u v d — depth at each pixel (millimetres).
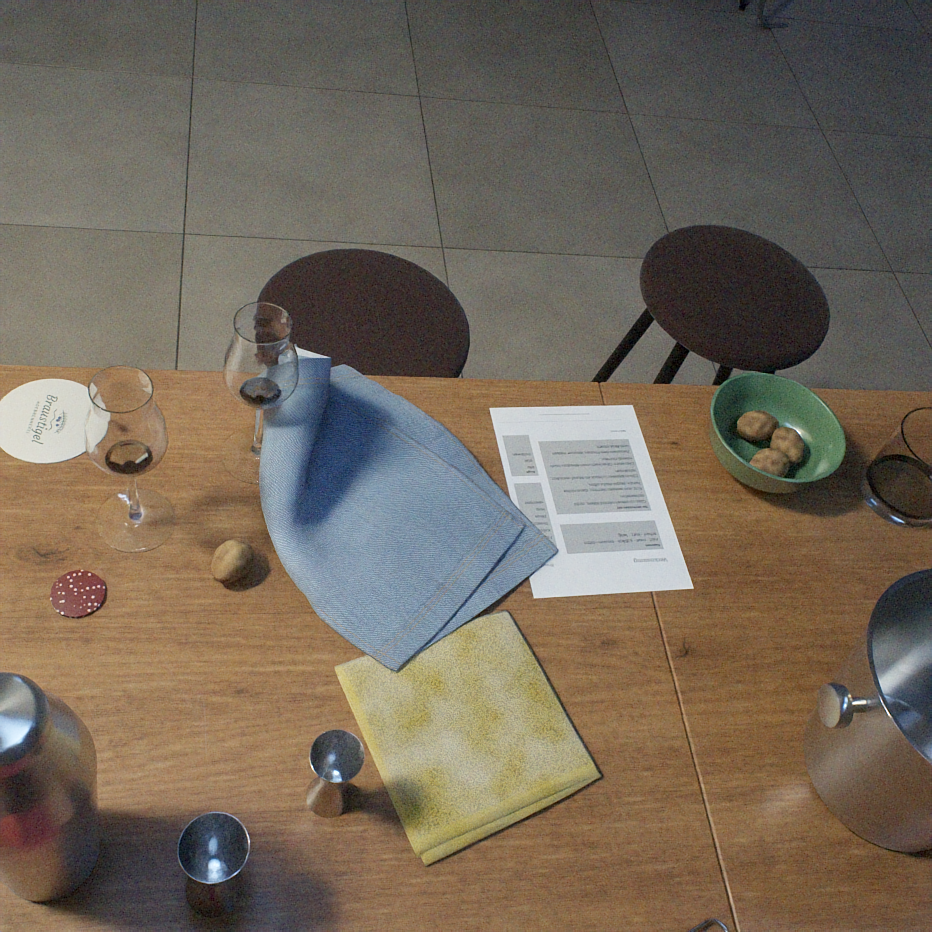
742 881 792
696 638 912
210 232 2442
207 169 2571
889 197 2984
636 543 962
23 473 899
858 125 3183
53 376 965
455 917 742
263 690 818
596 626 903
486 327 2408
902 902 803
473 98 2934
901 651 866
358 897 739
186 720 794
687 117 3055
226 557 848
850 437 1088
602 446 1024
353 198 2598
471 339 2377
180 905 717
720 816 819
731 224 2788
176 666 818
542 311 2470
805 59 3364
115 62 2762
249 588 869
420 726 814
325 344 1411
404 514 923
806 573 974
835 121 3175
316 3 3087
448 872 760
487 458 992
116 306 2259
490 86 2982
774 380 1041
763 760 854
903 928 791
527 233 2628
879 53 3467
